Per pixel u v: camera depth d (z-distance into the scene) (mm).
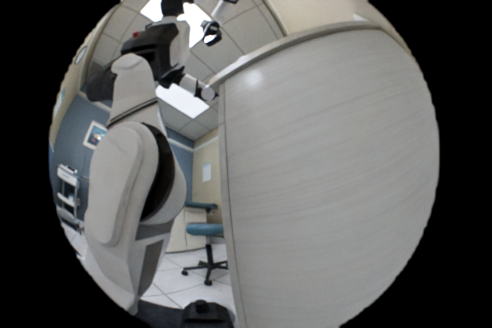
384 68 107
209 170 3083
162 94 2188
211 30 423
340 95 158
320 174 148
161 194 128
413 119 68
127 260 64
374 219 88
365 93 132
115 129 118
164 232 196
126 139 110
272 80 245
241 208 193
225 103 301
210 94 669
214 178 2916
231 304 380
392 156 93
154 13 753
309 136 171
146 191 108
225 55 1749
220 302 260
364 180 112
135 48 273
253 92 262
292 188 163
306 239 129
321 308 64
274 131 205
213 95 673
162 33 276
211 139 3413
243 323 96
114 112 163
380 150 106
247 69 307
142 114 179
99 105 1442
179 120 2977
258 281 133
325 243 114
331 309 53
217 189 2769
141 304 108
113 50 913
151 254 156
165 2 197
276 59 262
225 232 194
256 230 168
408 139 76
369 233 85
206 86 669
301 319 65
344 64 162
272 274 129
